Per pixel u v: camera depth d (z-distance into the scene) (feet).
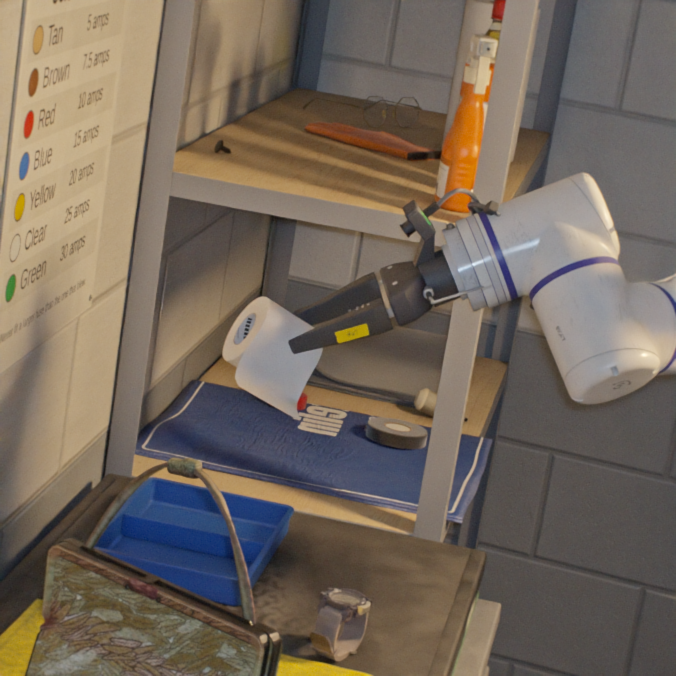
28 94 6.490
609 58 10.876
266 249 11.349
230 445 9.077
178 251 9.158
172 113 8.107
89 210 7.478
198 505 7.975
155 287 8.292
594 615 11.561
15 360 6.920
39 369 7.297
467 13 9.600
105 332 8.136
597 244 6.728
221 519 7.939
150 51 7.974
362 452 9.279
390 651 6.968
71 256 7.359
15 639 6.552
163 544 7.582
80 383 7.904
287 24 10.670
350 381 10.260
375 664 6.842
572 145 11.035
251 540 7.519
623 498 11.364
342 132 9.585
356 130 9.773
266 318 6.792
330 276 11.618
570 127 11.018
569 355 6.625
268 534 7.858
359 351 10.790
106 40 7.261
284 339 6.822
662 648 11.479
